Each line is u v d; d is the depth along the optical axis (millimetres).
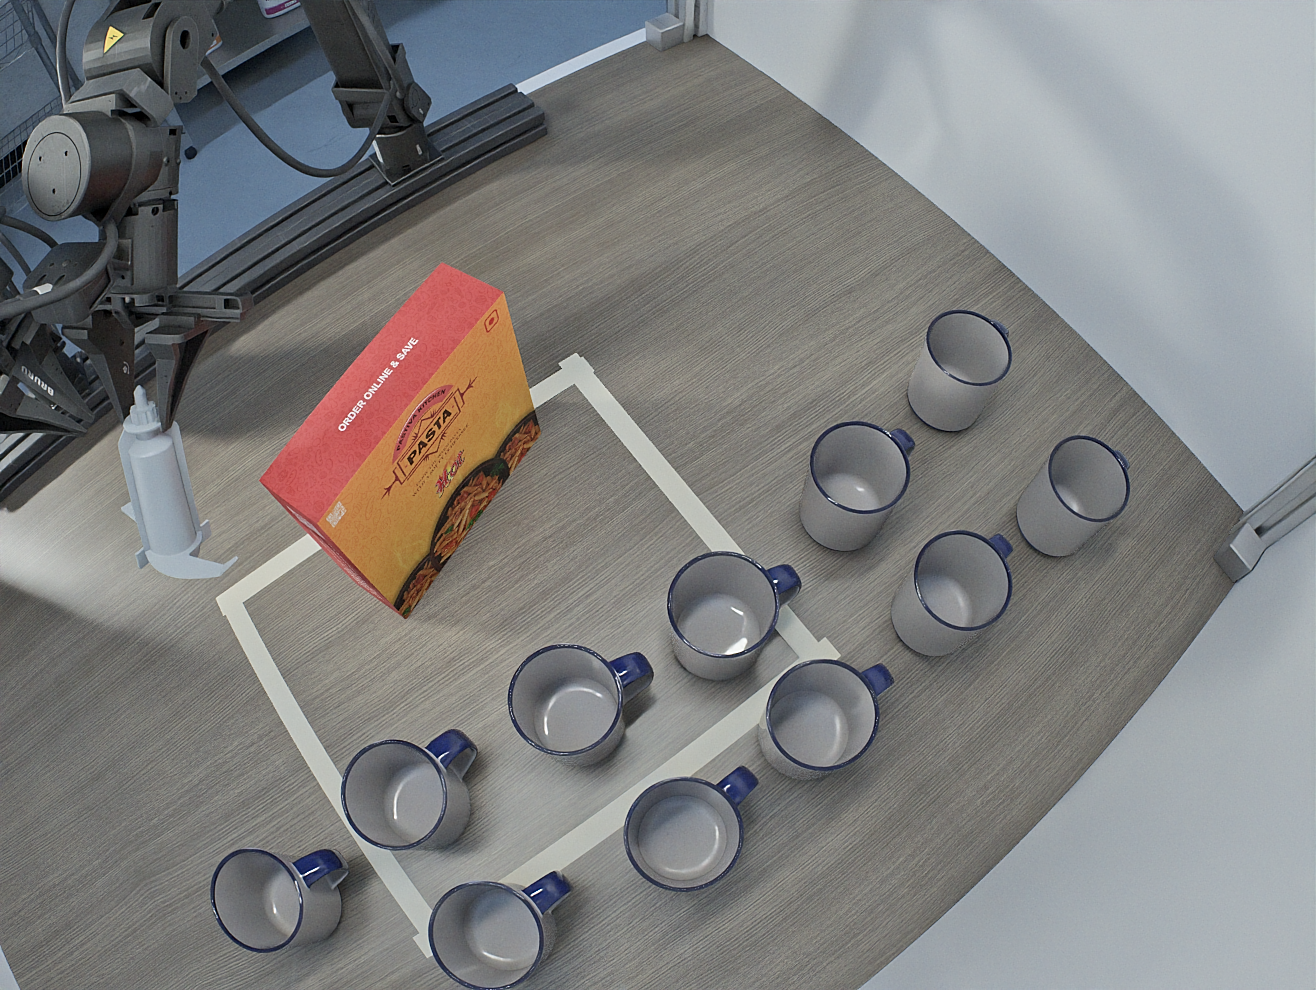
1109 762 611
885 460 711
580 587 730
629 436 793
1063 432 796
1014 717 674
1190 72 539
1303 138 480
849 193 933
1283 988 180
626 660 619
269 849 621
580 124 986
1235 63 495
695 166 950
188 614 713
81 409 476
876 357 832
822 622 715
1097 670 689
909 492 768
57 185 355
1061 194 755
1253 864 272
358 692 686
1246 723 414
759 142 970
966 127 809
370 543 600
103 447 793
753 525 754
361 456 546
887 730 673
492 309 602
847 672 608
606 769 661
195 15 413
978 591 689
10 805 615
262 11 1986
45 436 759
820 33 897
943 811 641
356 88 740
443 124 936
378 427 555
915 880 616
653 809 638
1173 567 730
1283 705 382
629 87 1018
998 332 736
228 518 757
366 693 686
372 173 902
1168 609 712
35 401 443
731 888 618
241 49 1937
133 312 469
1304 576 524
